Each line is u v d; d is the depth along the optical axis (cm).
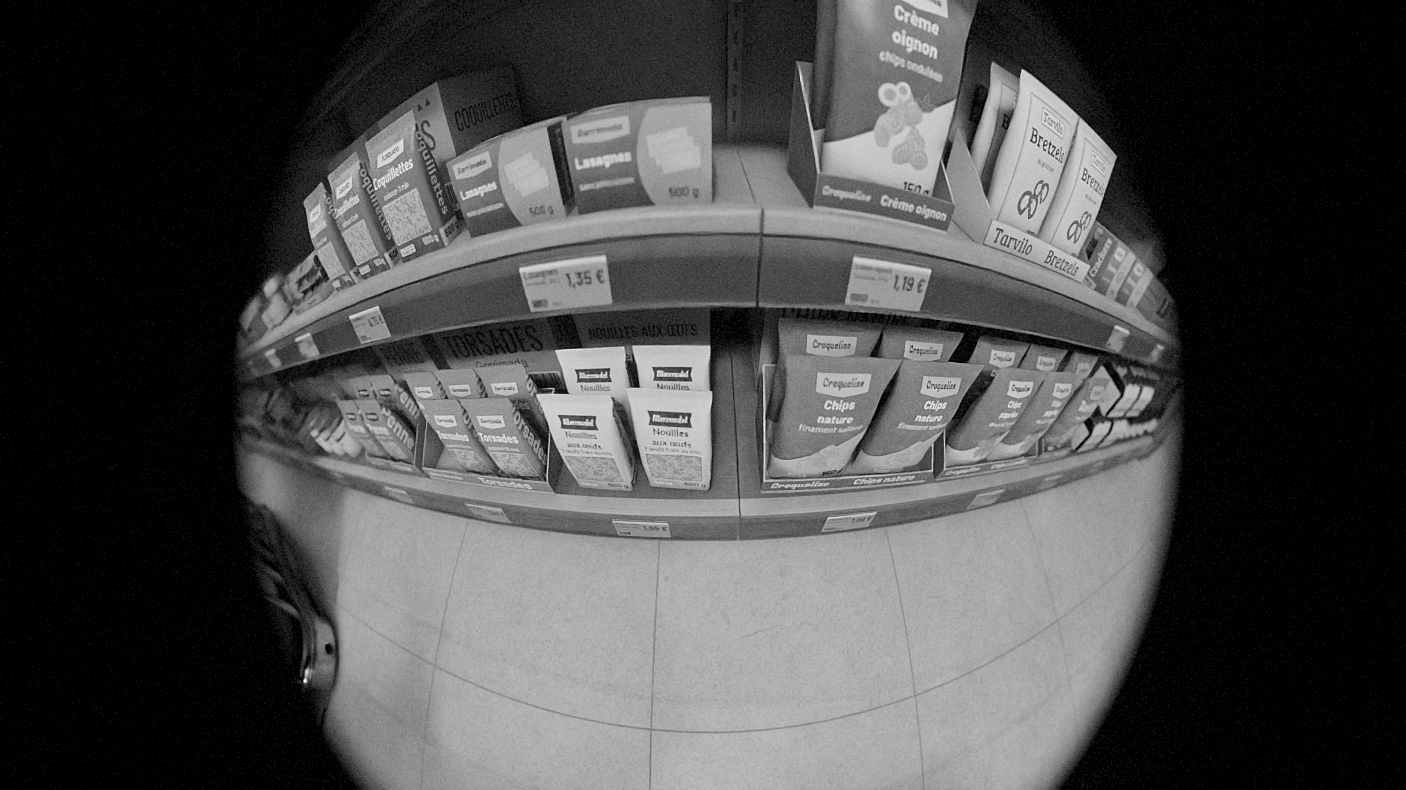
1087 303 31.4
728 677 54.7
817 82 30.9
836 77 25.3
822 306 36.2
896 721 45.5
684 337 66.1
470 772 36.5
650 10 41.7
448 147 33.8
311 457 62.8
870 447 57.0
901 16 18.2
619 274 34.6
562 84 50.5
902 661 52.8
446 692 45.9
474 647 53.7
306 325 32.9
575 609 62.0
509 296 35.4
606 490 63.2
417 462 61.0
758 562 68.8
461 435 51.8
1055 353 48.1
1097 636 39.3
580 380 56.6
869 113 26.2
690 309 61.2
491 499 60.8
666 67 50.6
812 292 35.9
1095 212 24.1
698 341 66.9
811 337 49.5
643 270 34.4
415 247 34.2
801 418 49.4
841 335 49.2
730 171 44.0
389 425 53.0
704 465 56.6
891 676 51.3
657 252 33.2
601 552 70.1
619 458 54.8
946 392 45.0
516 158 29.0
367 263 33.7
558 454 64.5
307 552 54.7
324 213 25.2
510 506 60.3
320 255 29.6
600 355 54.6
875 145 28.4
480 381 55.3
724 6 41.6
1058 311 33.4
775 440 56.8
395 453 59.1
